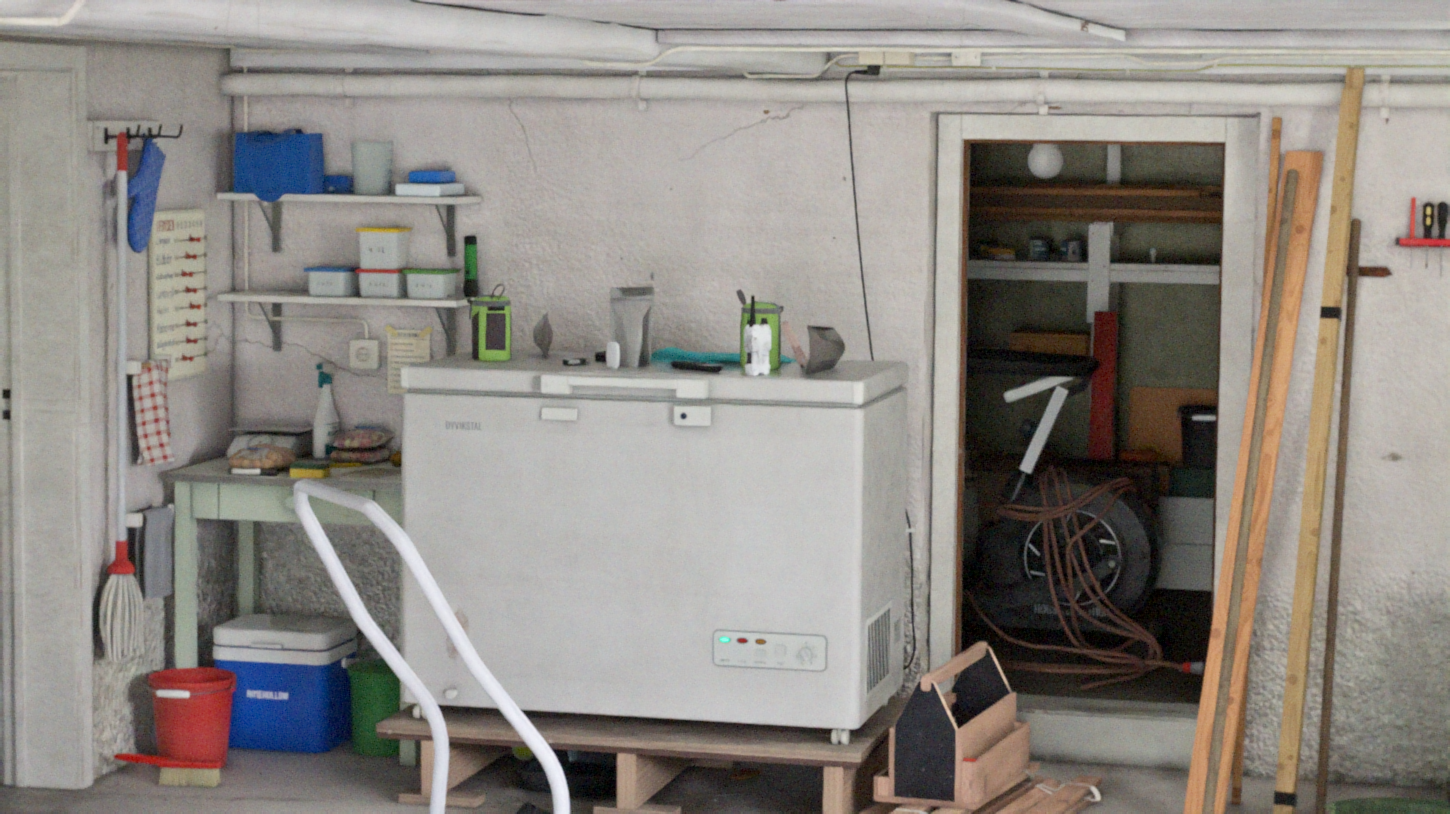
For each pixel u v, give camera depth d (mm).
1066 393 9014
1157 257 10431
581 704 7452
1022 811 7397
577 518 7412
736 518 7314
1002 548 9038
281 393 8522
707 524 7333
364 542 8505
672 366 7569
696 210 8184
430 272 8205
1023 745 7620
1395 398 7781
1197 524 10051
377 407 8456
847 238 8090
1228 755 7283
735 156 8145
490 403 7441
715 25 6134
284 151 8201
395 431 8450
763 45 6389
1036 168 9704
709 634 7357
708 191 8173
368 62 8350
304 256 8469
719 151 8156
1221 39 6055
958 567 8244
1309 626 7359
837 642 7280
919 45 6257
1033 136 8047
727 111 8140
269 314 8501
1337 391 7813
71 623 7616
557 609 7445
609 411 7368
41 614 7633
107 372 7762
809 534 7274
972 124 8084
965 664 7506
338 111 8408
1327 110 7756
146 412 7881
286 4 4365
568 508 7416
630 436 7361
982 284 10587
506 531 7460
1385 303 7762
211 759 7882
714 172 8163
